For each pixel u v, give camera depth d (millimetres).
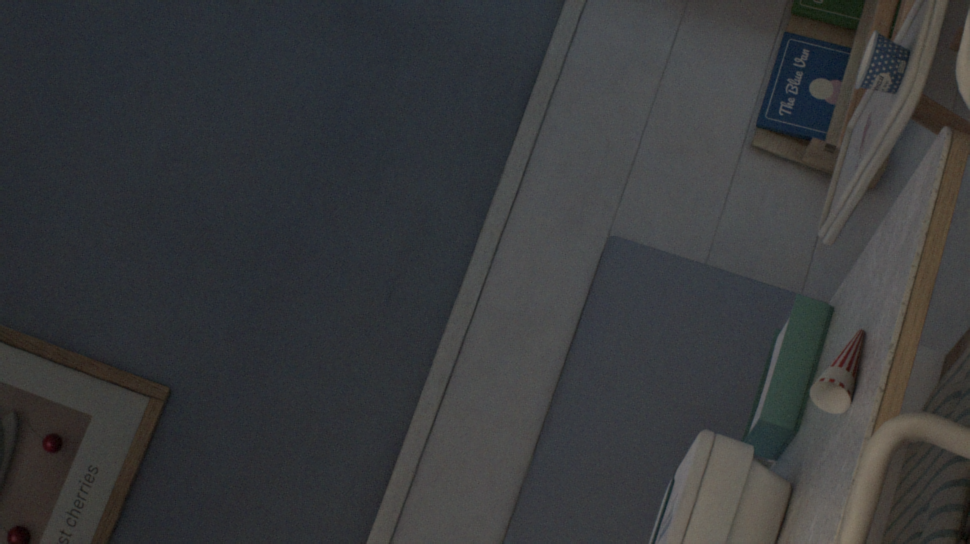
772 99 3343
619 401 3126
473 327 3209
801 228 3305
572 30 3386
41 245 3210
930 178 1883
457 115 3335
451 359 3181
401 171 3295
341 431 3144
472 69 3365
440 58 3367
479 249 3245
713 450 2075
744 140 3350
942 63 3427
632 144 3333
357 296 3219
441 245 3258
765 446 2275
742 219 3303
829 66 3356
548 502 3069
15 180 3243
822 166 3316
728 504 2056
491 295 3229
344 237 3250
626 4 3419
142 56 3331
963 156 1867
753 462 2088
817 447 2024
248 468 3114
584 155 3321
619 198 3300
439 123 3328
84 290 3190
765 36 3418
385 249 3249
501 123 3336
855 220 3317
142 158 3271
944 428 1141
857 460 1762
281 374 3168
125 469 3075
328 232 3251
